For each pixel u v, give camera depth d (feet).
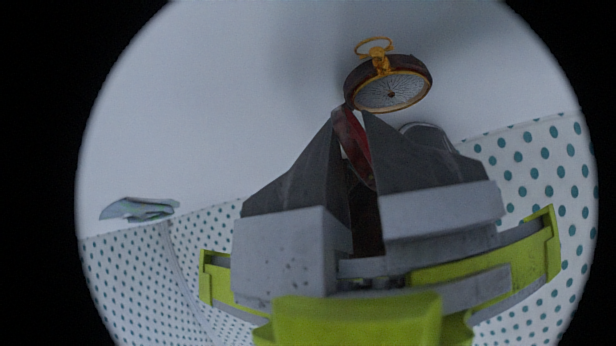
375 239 1.041
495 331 0.585
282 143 0.509
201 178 0.563
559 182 0.221
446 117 0.475
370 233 1.052
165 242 1.493
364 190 1.123
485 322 0.739
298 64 0.177
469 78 0.205
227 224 1.870
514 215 0.602
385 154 0.165
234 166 0.586
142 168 0.213
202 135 0.267
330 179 0.186
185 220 1.704
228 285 0.190
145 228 1.140
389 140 0.178
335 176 0.212
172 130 0.185
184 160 0.331
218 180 0.708
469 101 0.321
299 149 0.629
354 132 0.335
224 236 1.861
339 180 0.231
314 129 0.460
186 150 0.288
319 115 0.374
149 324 0.537
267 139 0.438
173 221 1.643
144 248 1.032
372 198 1.123
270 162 0.704
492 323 0.654
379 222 1.073
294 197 0.170
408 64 0.171
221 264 0.227
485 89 0.230
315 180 0.173
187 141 0.254
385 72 0.187
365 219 1.072
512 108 0.286
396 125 0.544
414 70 0.185
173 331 0.904
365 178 0.253
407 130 0.478
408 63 0.170
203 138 0.281
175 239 1.650
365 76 0.203
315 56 0.167
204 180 0.610
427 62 0.184
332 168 0.203
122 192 0.208
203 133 0.262
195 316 1.577
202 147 0.319
